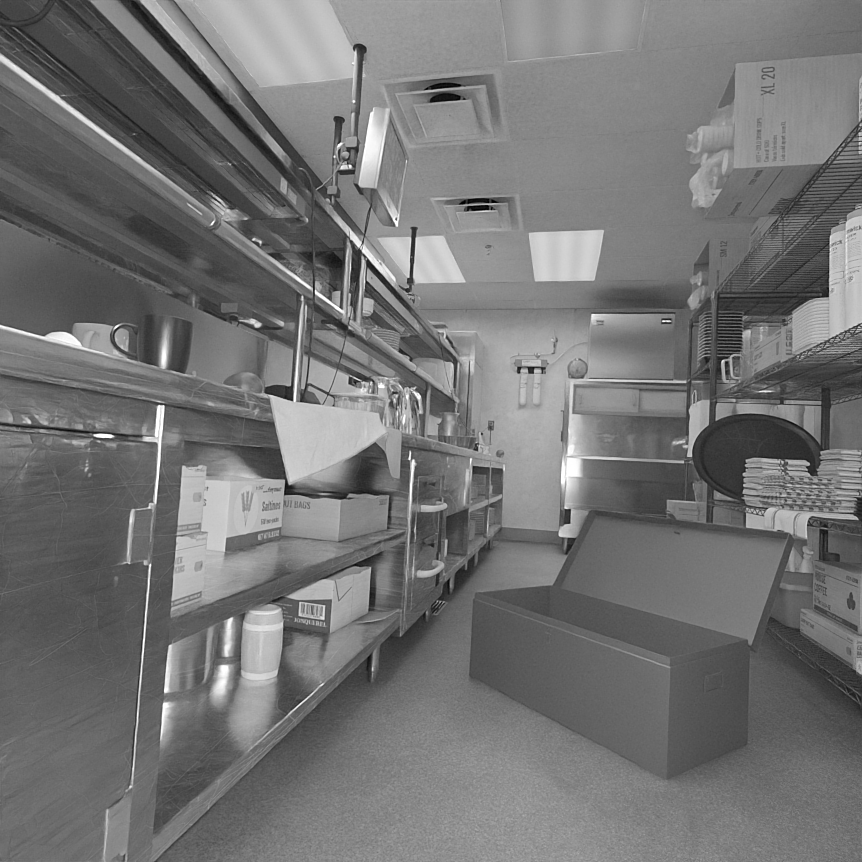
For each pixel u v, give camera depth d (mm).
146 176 1381
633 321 5507
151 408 755
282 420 1025
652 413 5340
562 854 1151
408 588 2095
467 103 2838
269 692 1299
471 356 5915
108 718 695
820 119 1989
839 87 1983
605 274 5248
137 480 727
